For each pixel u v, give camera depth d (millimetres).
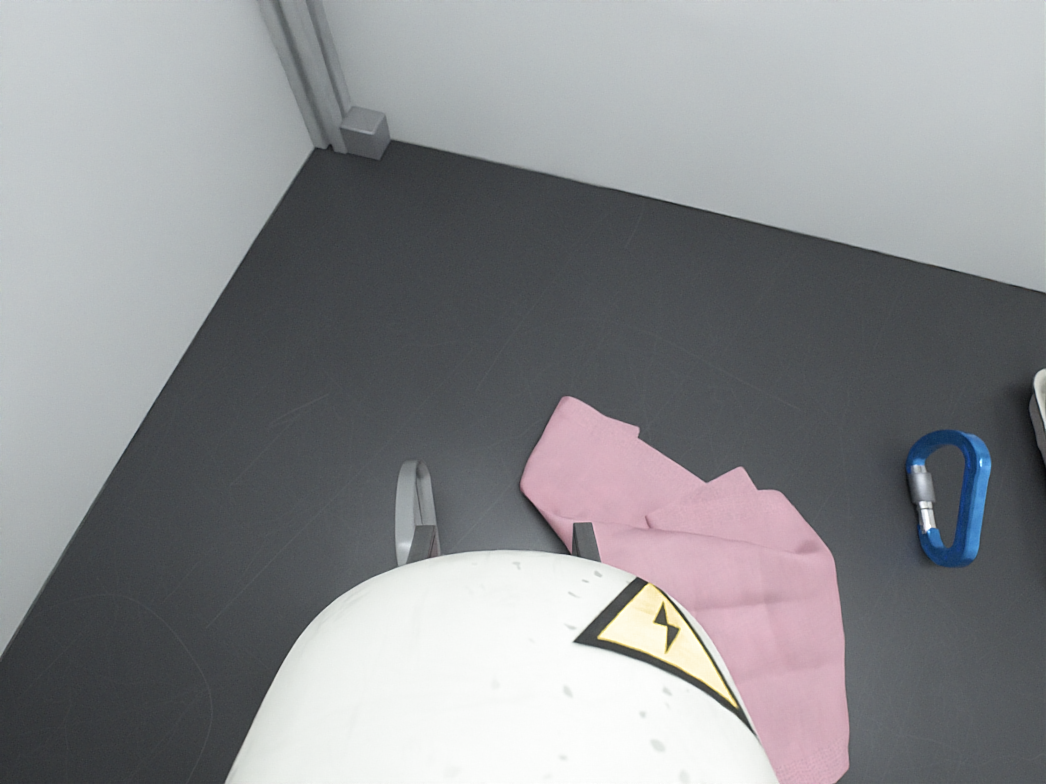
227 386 475
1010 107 399
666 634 73
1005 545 432
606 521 425
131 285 412
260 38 472
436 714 57
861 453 462
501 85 507
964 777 365
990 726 378
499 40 468
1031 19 348
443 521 431
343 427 462
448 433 462
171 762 360
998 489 452
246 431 458
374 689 62
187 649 389
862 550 428
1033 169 434
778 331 511
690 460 456
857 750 371
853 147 463
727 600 388
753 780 59
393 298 517
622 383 485
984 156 436
